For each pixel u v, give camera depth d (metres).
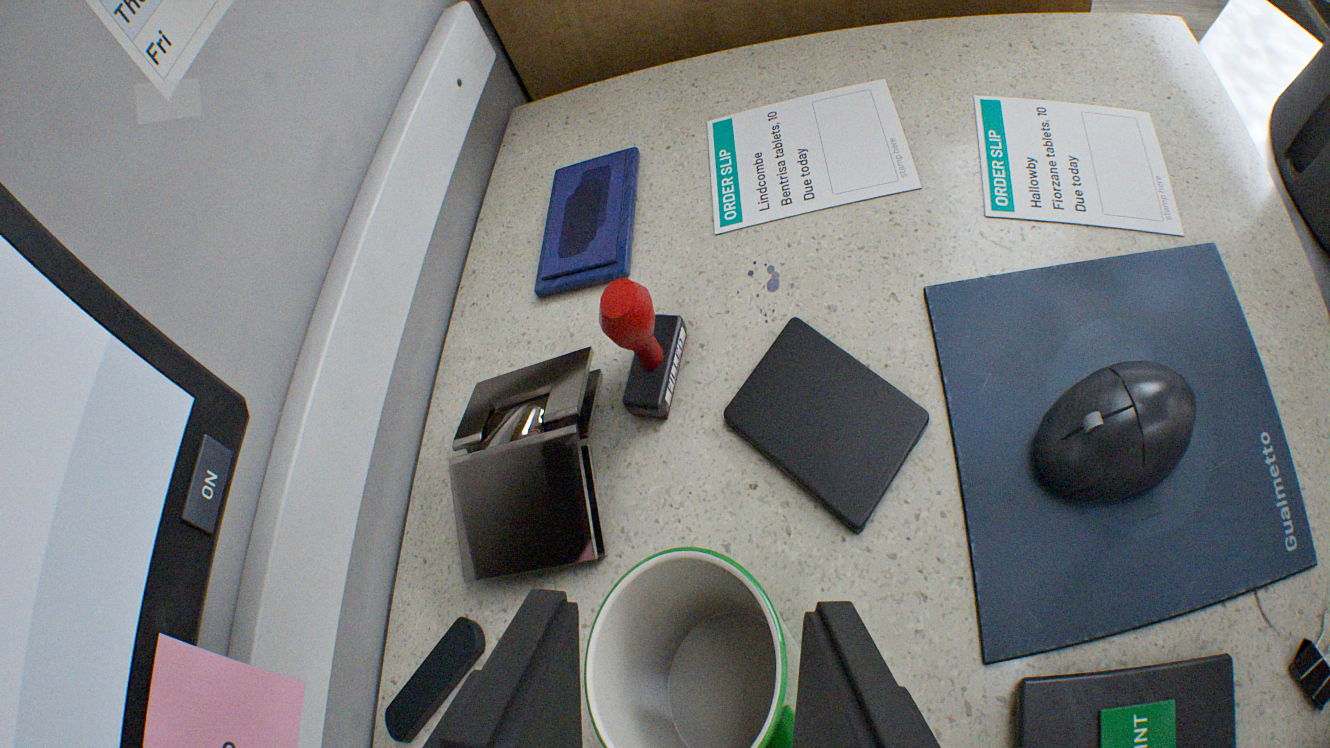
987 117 0.387
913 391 0.325
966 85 0.406
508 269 0.459
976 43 0.422
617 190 0.441
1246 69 0.390
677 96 0.488
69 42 0.153
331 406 0.310
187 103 0.229
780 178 0.415
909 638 0.274
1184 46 0.364
